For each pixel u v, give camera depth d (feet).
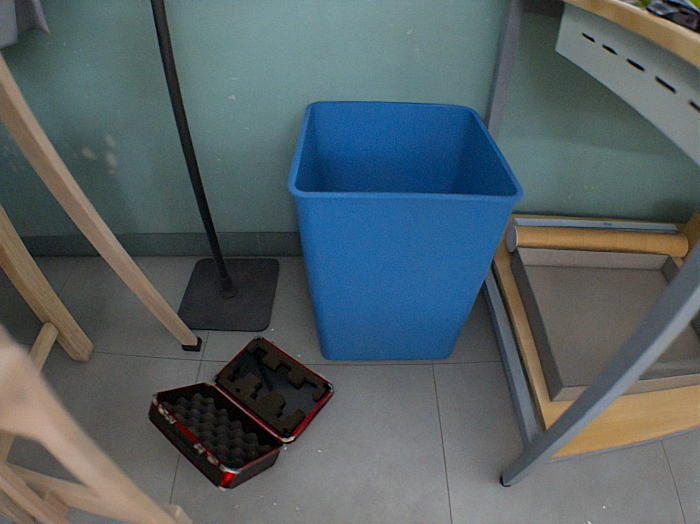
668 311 1.093
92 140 3.082
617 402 2.225
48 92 2.693
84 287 3.745
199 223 3.814
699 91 1.013
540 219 3.431
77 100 2.791
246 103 2.956
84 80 2.674
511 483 2.390
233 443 2.497
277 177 3.463
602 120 2.996
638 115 2.924
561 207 3.691
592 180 3.449
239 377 2.965
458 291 2.580
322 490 2.477
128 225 3.804
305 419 2.730
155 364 3.142
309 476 2.547
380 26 2.551
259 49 2.651
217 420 2.668
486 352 3.305
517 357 2.580
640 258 3.030
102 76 2.674
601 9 1.251
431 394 3.026
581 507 2.295
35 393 0.555
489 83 2.840
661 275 3.062
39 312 2.597
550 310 2.787
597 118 2.987
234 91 2.878
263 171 3.415
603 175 3.402
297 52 2.681
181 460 2.564
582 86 2.794
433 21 2.515
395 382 3.106
